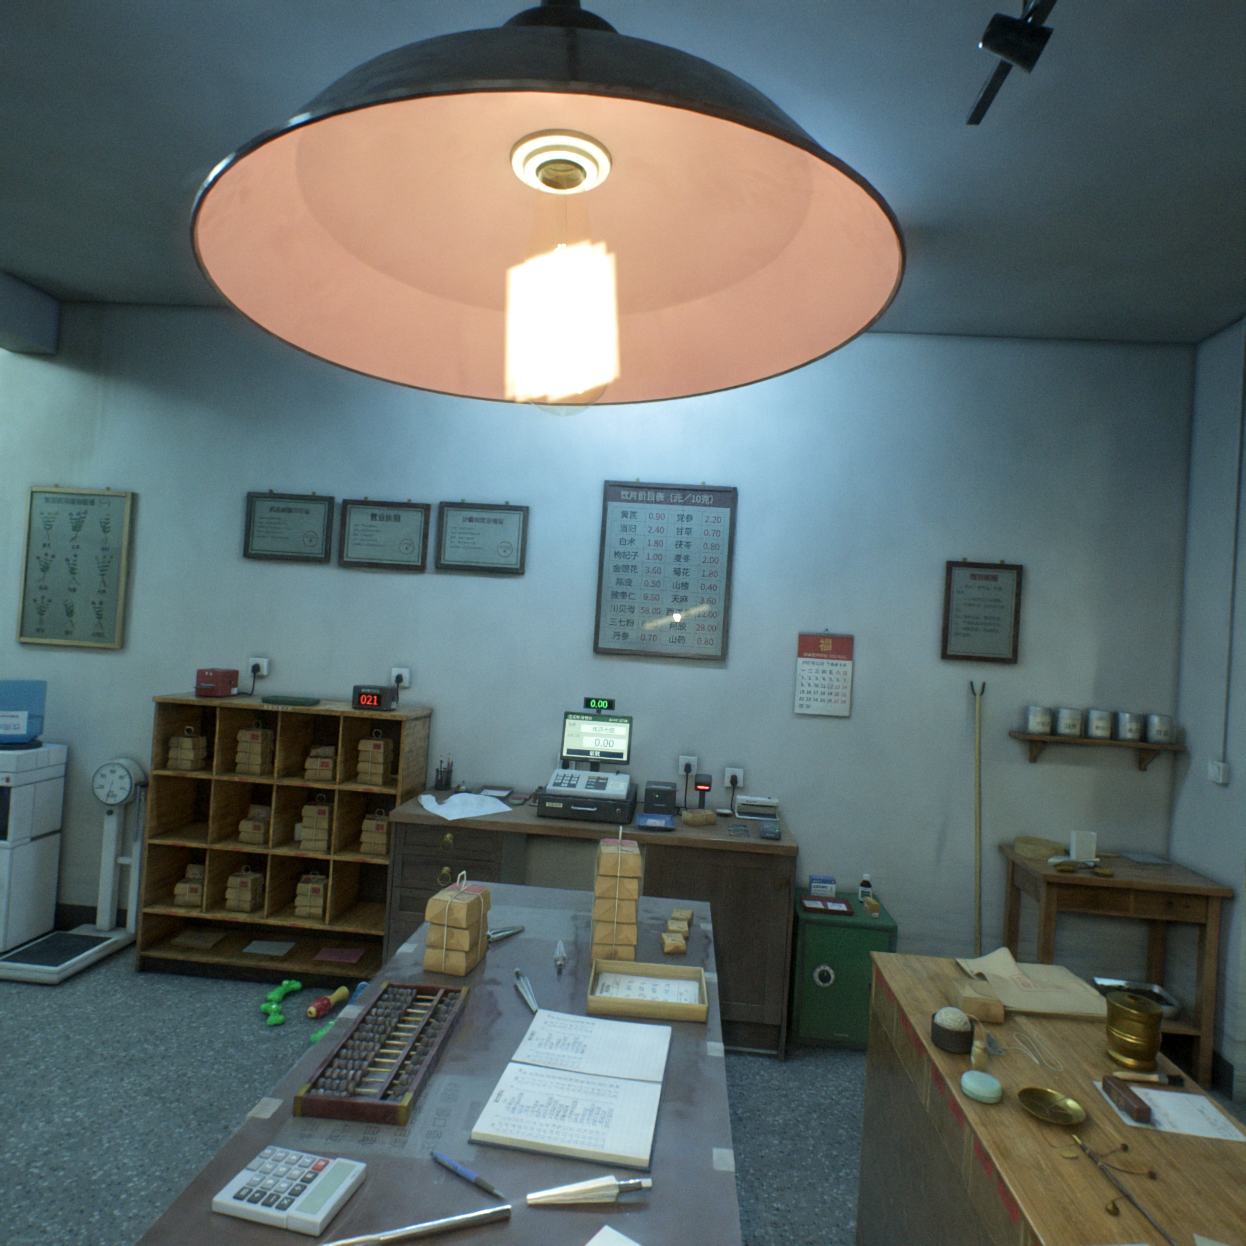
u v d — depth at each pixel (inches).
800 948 135.22
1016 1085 62.82
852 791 150.65
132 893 156.85
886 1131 78.94
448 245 21.15
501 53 11.82
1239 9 72.50
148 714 160.82
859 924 134.63
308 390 159.82
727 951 130.20
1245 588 130.80
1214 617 138.00
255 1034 126.87
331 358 21.70
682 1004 61.54
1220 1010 130.23
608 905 70.58
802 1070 126.92
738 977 129.99
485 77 11.17
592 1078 51.90
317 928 142.87
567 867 154.18
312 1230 37.81
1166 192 101.13
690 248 21.29
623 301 23.49
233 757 150.92
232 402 160.90
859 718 150.84
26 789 151.00
